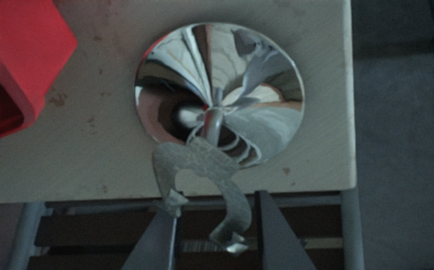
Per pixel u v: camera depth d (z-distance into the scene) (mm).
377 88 1172
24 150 359
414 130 1210
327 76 312
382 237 1361
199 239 822
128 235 844
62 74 329
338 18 295
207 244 1257
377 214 1329
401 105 1185
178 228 238
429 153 1234
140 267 216
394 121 1205
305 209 822
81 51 320
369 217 1336
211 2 298
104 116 340
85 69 326
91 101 336
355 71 1158
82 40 317
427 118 1193
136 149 349
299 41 304
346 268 743
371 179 1283
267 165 345
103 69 324
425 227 1333
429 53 1123
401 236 1354
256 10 298
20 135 353
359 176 1283
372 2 1085
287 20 299
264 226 235
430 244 1356
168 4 301
